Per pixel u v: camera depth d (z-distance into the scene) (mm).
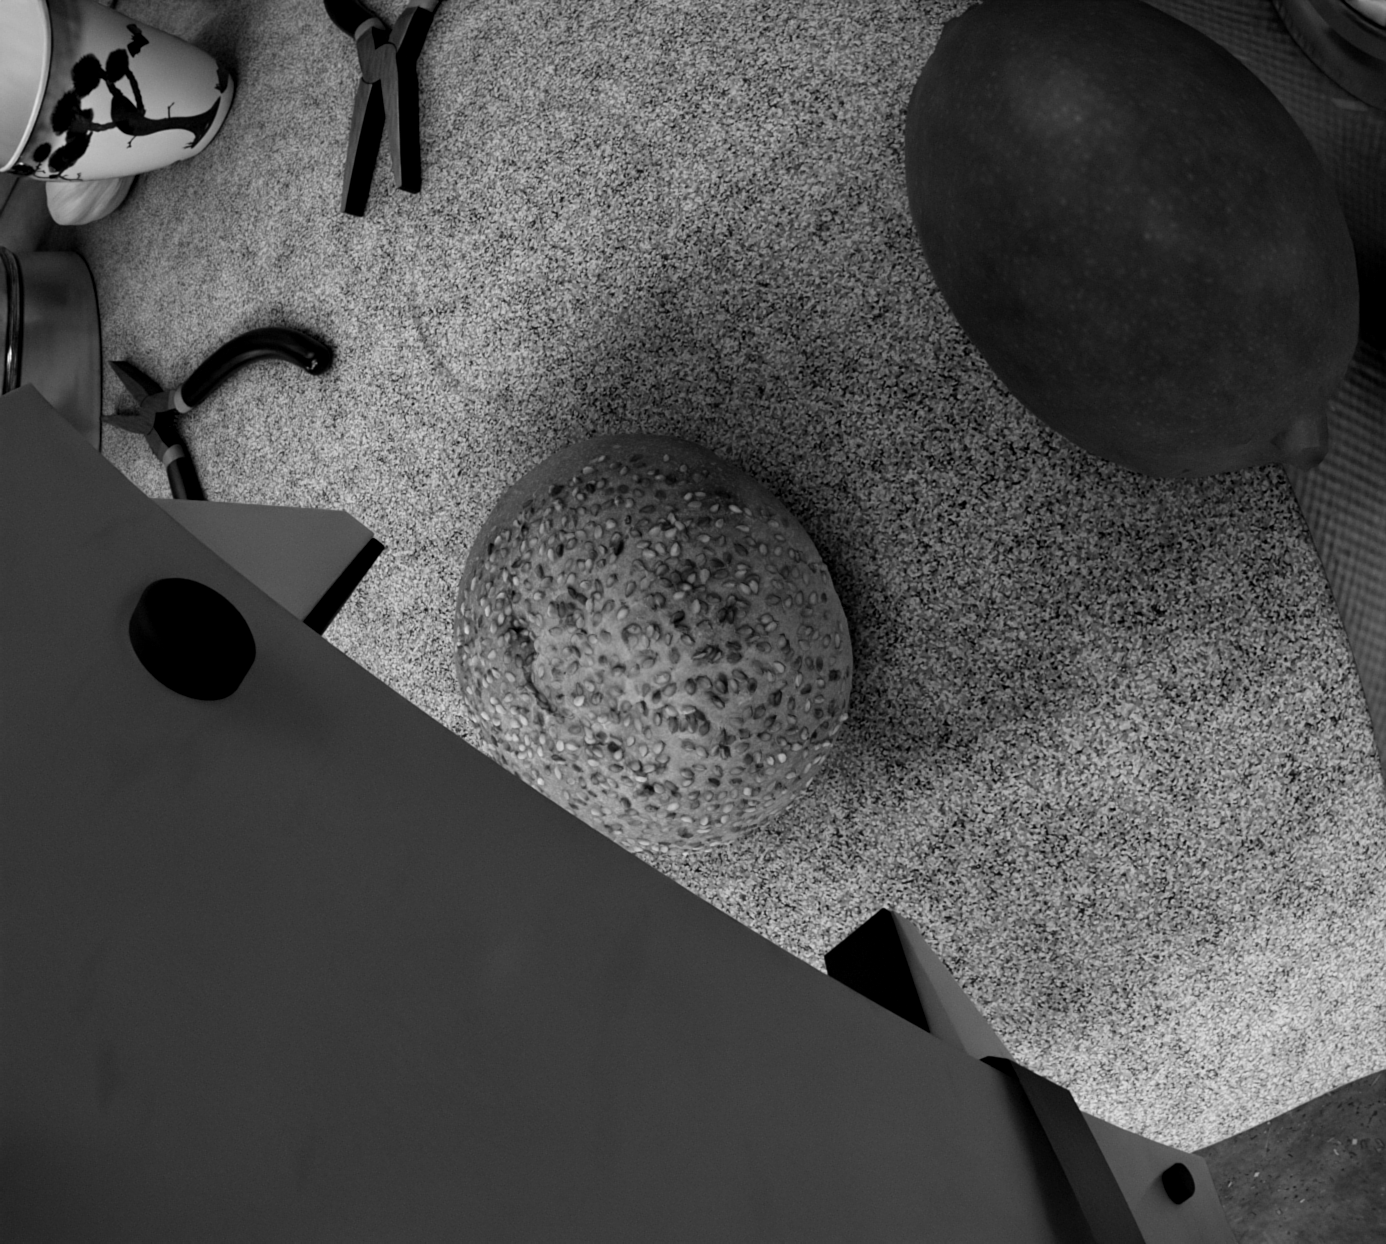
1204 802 131
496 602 145
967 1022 112
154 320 244
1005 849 147
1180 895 134
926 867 154
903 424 147
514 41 172
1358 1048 114
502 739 150
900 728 153
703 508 138
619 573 134
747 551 135
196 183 231
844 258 147
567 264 172
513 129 174
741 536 136
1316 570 118
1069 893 143
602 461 145
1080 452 134
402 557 200
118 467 260
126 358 254
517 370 180
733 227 156
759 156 151
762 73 149
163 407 231
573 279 172
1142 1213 56
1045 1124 56
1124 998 139
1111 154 71
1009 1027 149
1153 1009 137
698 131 156
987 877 149
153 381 246
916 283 143
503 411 183
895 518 149
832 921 163
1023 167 78
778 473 158
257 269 216
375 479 201
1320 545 116
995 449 141
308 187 205
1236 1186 853
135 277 251
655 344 165
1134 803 136
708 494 139
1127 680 135
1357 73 91
